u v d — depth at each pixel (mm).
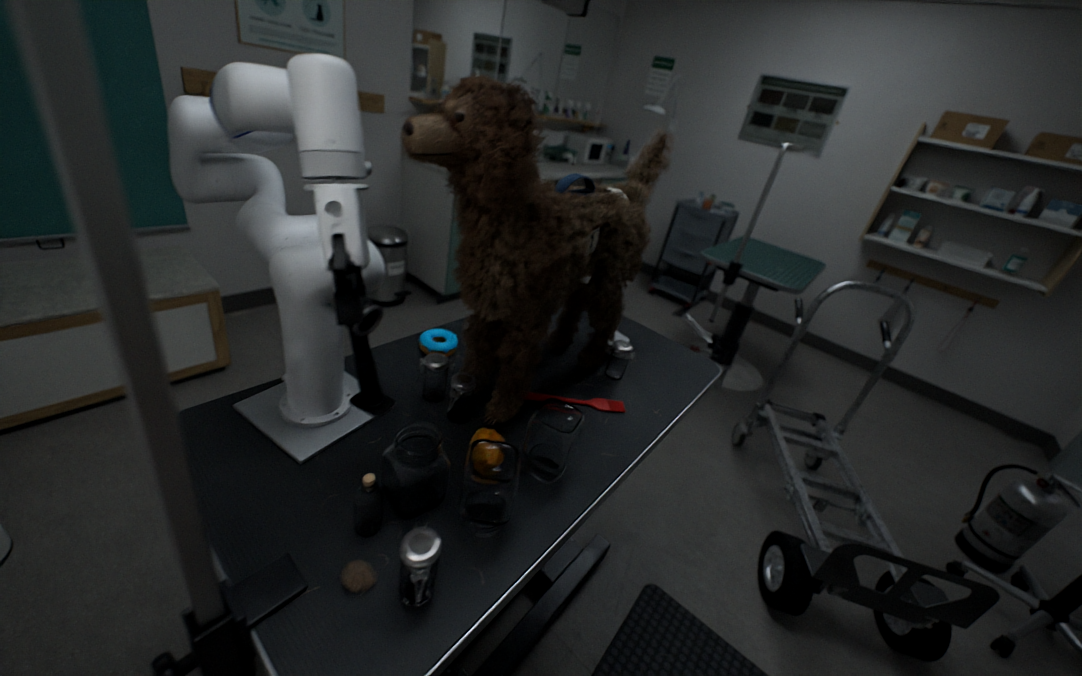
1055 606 1595
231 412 784
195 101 674
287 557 577
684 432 2332
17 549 1275
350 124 519
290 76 496
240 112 515
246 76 504
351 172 526
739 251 2315
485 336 899
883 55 2940
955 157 2836
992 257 2836
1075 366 2717
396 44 2567
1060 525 2246
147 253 2007
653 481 1981
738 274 2449
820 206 3369
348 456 749
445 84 2827
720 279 3992
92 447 1605
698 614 1486
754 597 1579
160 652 1133
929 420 2936
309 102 494
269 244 715
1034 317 2779
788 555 1484
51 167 1740
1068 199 2576
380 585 577
